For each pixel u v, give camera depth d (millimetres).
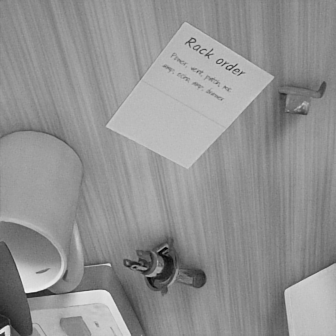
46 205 401
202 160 465
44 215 394
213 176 476
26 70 417
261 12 380
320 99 422
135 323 594
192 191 488
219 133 446
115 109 436
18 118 446
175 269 507
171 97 426
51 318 535
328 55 398
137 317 612
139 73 414
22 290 226
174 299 589
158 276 512
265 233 518
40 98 432
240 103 427
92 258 552
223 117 436
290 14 380
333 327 501
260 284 567
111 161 470
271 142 450
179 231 522
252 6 377
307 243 525
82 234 530
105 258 551
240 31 389
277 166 466
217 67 408
